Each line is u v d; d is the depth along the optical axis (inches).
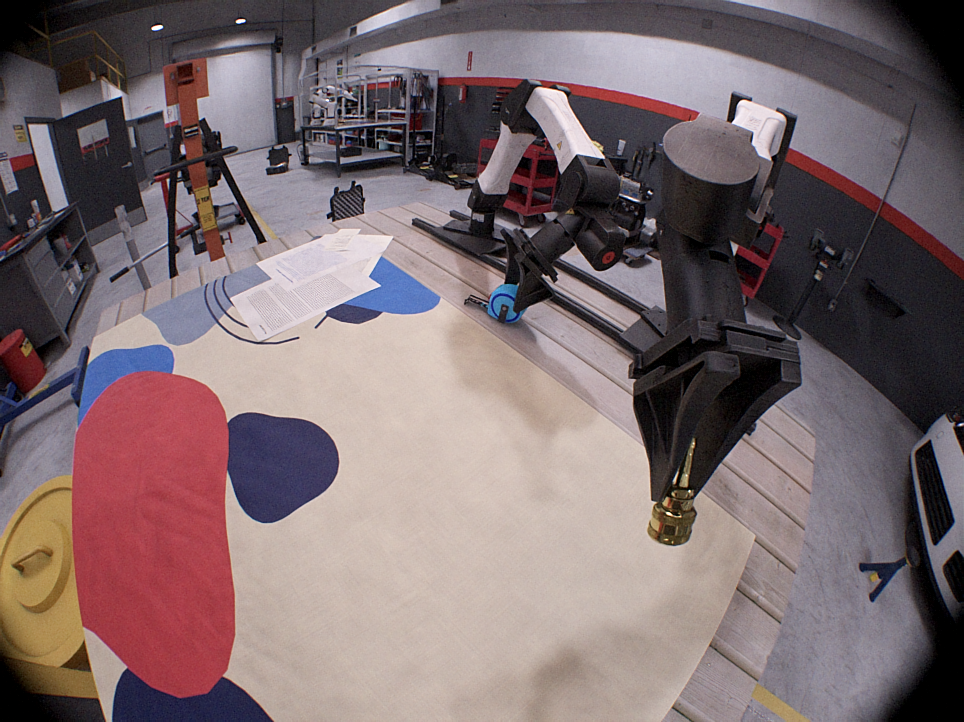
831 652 21.12
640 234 129.76
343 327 23.22
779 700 18.88
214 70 239.38
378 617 10.32
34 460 32.45
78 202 72.12
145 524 10.57
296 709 6.83
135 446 13.50
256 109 307.76
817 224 81.69
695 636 9.40
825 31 37.84
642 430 8.71
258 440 15.63
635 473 16.12
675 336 6.86
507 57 150.68
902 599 21.20
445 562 12.41
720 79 84.58
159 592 8.52
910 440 55.00
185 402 16.56
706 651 8.78
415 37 187.37
